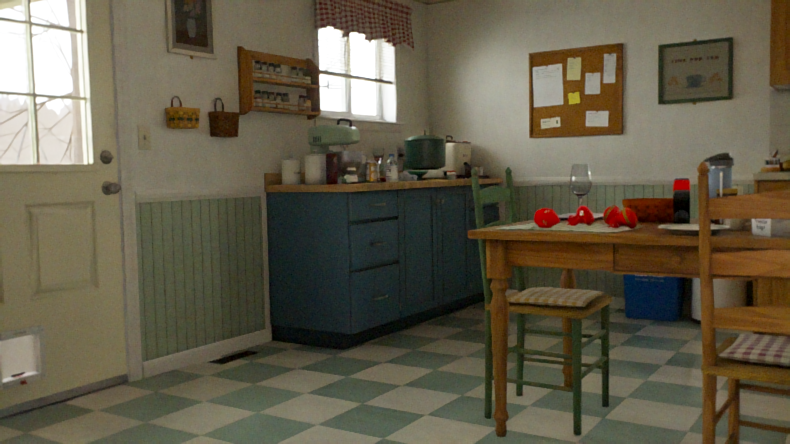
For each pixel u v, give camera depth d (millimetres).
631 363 3748
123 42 3525
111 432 2902
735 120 4728
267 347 4255
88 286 3425
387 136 5420
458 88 5751
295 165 4310
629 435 2750
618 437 2731
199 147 3943
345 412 3075
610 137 5154
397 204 4434
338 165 4358
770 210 1821
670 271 2395
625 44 5058
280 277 4347
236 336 4196
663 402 3126
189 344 3914
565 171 5341
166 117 3743
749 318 1894
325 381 3538
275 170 4435
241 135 4197
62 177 3296
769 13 4588
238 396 3331
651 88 4987
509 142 5556
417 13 5729
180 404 3234
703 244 1920
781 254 1827
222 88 4071
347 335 4178
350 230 4058
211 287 4034
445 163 5225
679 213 2637
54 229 3271
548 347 4117
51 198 3255
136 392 3431
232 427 2925
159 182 3732
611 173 5167
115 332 3537
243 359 3992
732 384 2262
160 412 3132
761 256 1854
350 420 2975
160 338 3757
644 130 5029
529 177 5489
